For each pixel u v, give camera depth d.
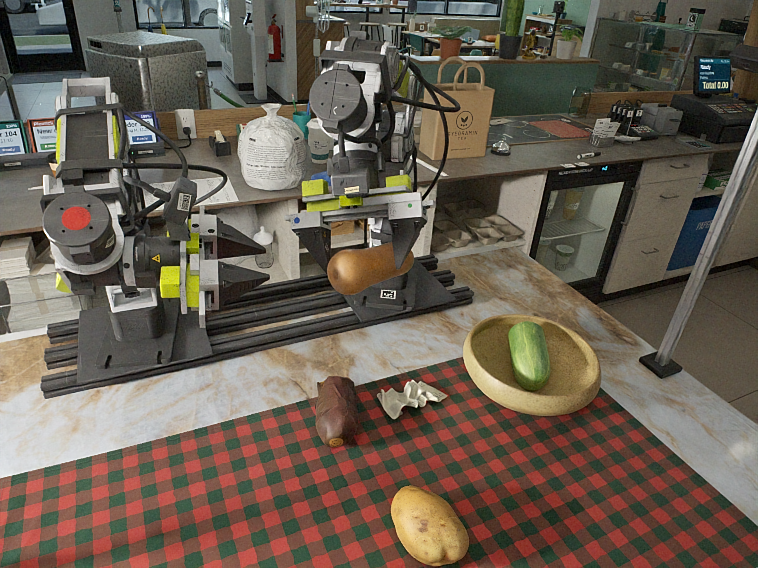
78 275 0.567
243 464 0.792
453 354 1.046
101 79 0.752
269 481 0.769
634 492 0.783
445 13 9.540
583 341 0.980
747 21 5.662
